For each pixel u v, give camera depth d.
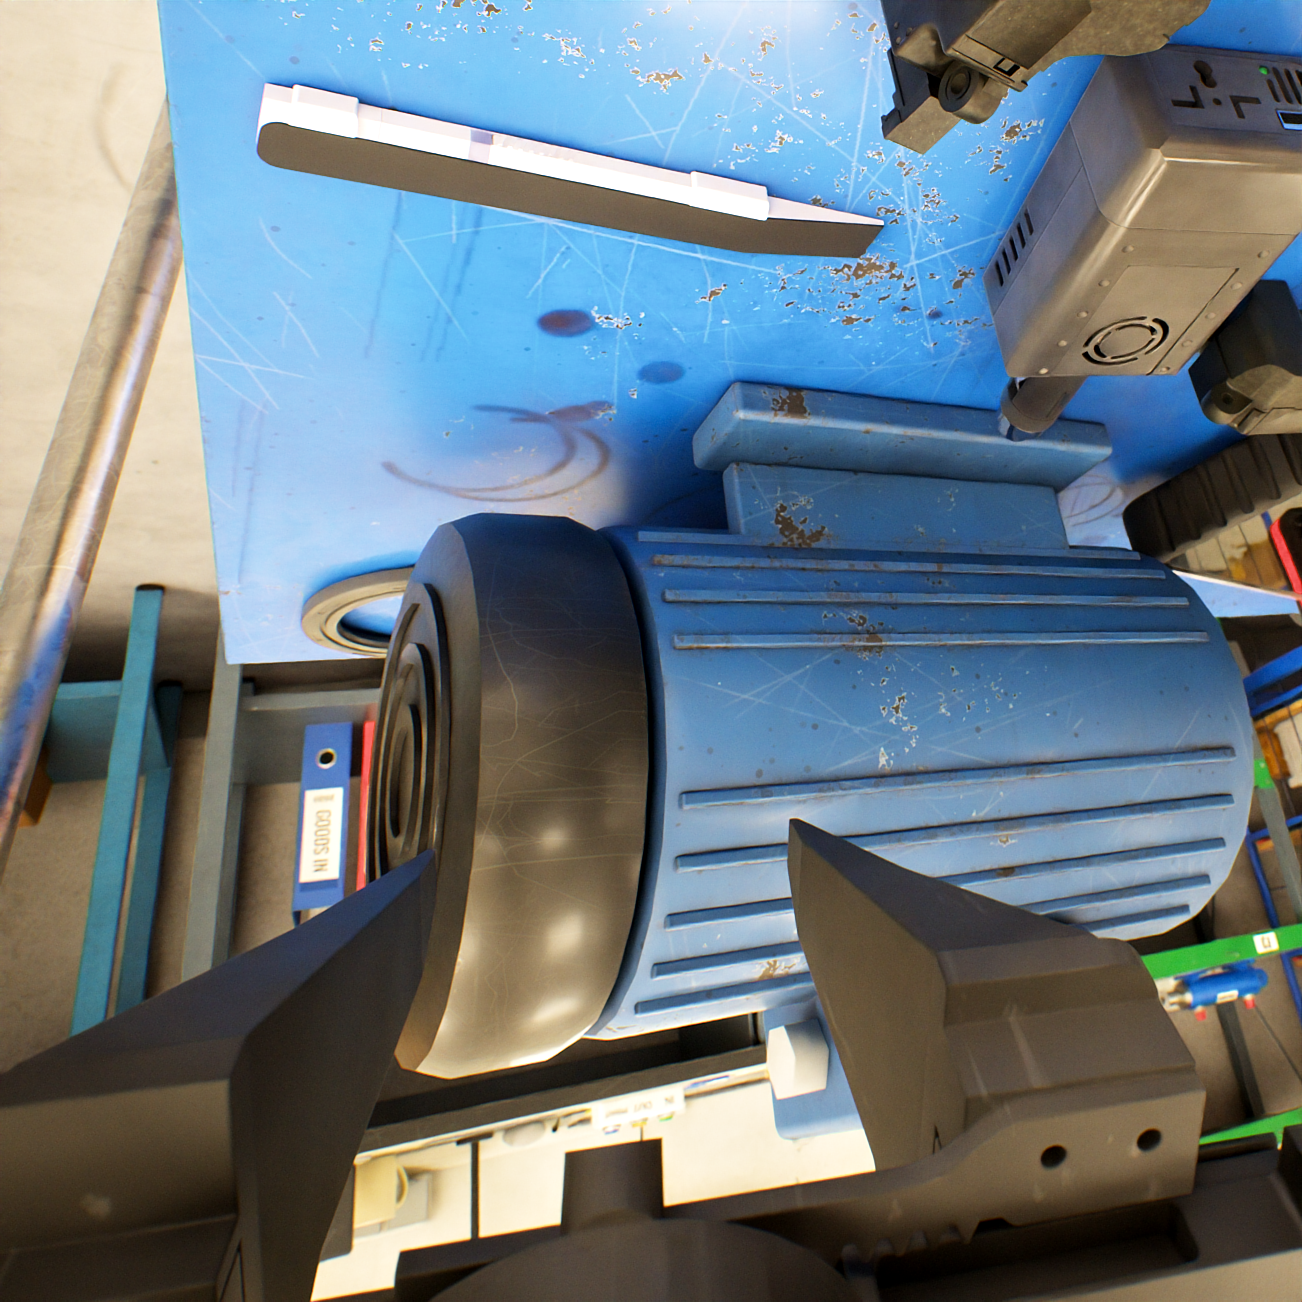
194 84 0.243
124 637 2.203
